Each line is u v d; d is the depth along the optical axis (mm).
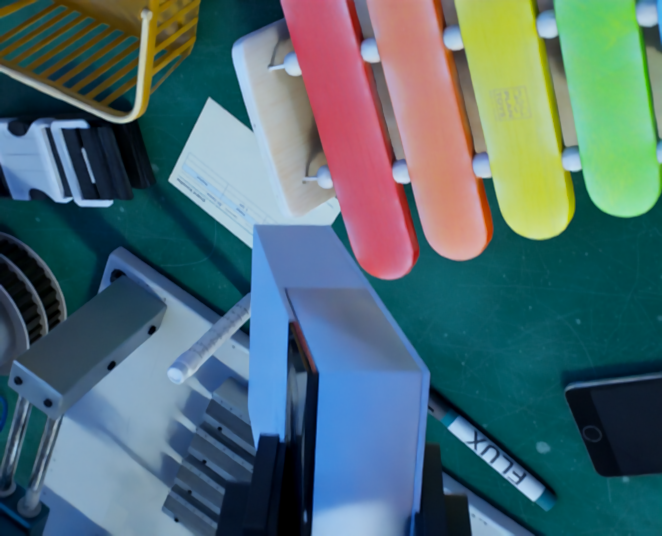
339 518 236
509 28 464
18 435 697
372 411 230
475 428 658
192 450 750
